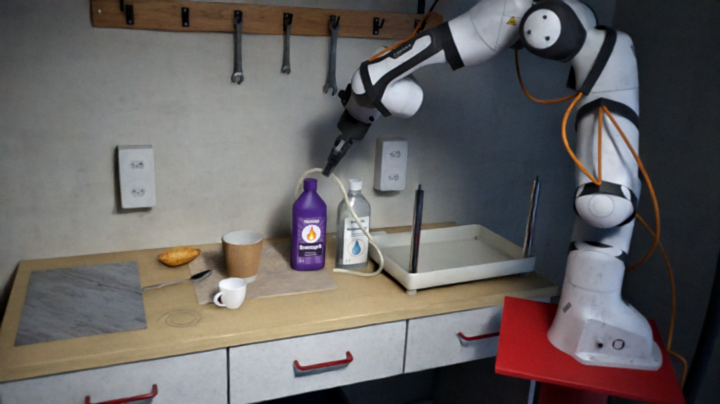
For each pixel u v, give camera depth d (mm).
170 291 1482
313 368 1377
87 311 1361
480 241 1877
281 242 1834
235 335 1307
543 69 2074
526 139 2134
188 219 1755
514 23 1182
